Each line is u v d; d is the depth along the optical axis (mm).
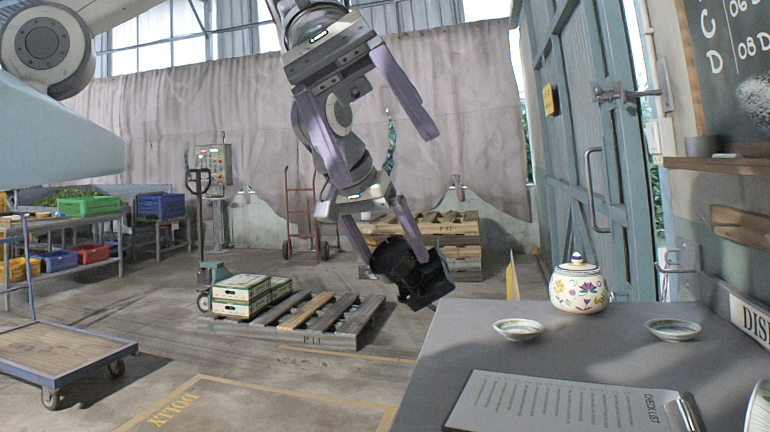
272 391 2547
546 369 750
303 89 413
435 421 633
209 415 2307
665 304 971
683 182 1104
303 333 3213
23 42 544
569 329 912
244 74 7575
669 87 1138
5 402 2430
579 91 2108
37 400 2467
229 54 7952
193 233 7748
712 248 948
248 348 3213
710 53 855
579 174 2309
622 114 1302
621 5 1346
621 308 989
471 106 5988
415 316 3651
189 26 8393
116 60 9107
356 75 424
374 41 398
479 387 710
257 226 7241
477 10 6225
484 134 5840
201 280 4149
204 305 4052
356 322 3285
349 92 435
